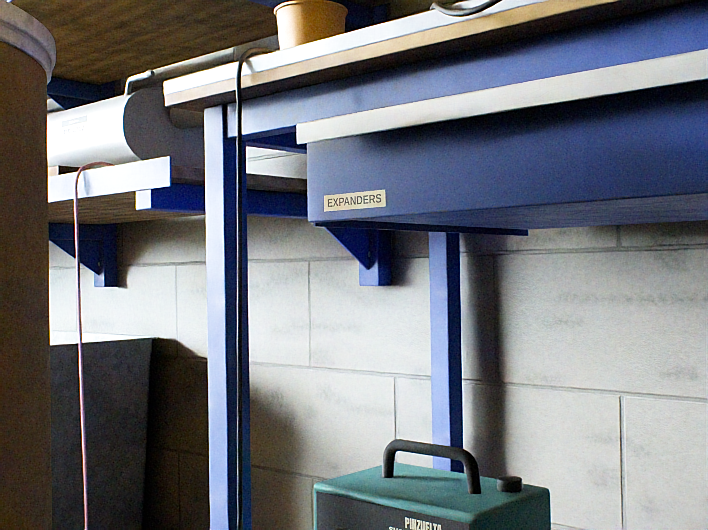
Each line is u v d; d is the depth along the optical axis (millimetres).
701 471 1263
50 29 1731
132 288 2211
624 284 1340
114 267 2249
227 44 1865
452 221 1093
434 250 1500
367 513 1072
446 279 1483
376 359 1672
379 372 1667
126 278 2229
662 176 724
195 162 1622
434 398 1500
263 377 1885
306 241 1798
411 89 919
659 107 725
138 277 2194
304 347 1802
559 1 755
